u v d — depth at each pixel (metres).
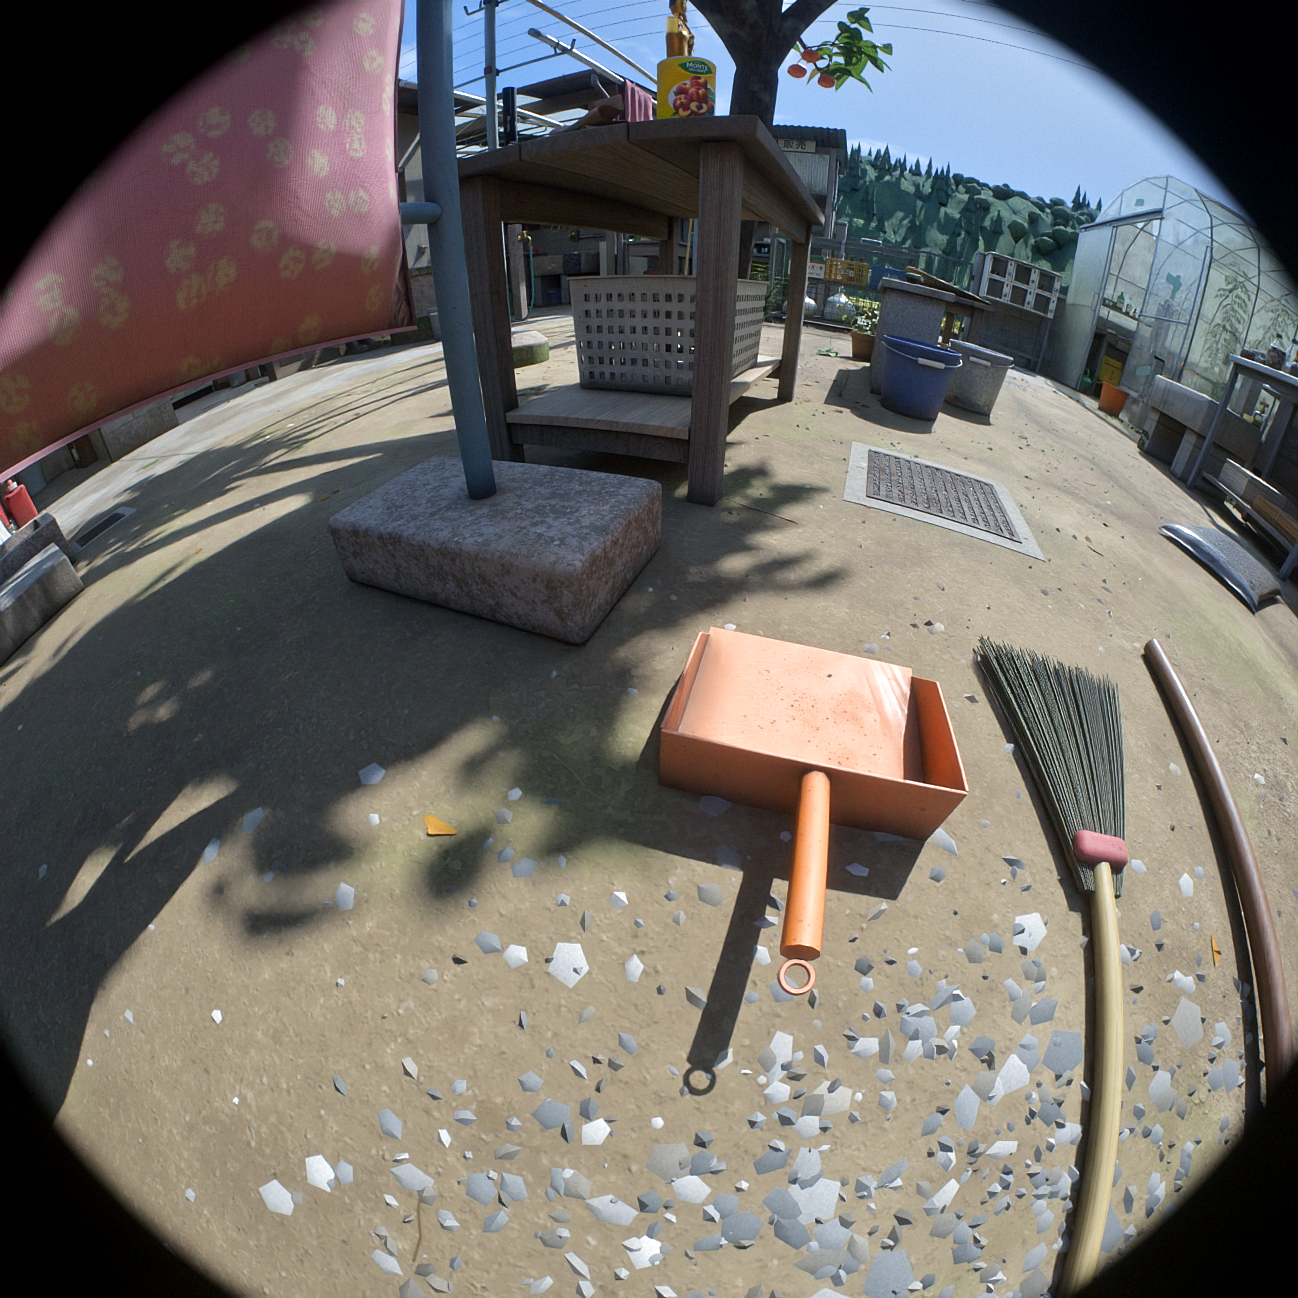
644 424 0.675
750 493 0.770
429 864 0.327
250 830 0.330
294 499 0.835
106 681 0.452
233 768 0.373
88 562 0.760
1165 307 2.016
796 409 1.203
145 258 0.103
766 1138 0.201
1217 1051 0.156
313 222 0.167
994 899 0.297
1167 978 0.217
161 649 0.501
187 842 0.311
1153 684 0.459
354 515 0.523
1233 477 1.105
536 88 2.254
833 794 0.328
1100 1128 0.148
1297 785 0.311
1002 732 0.413
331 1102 0.196
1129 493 1.069
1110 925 0.245
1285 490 1.008
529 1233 0.157
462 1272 0.132
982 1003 0.244
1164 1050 0.178
